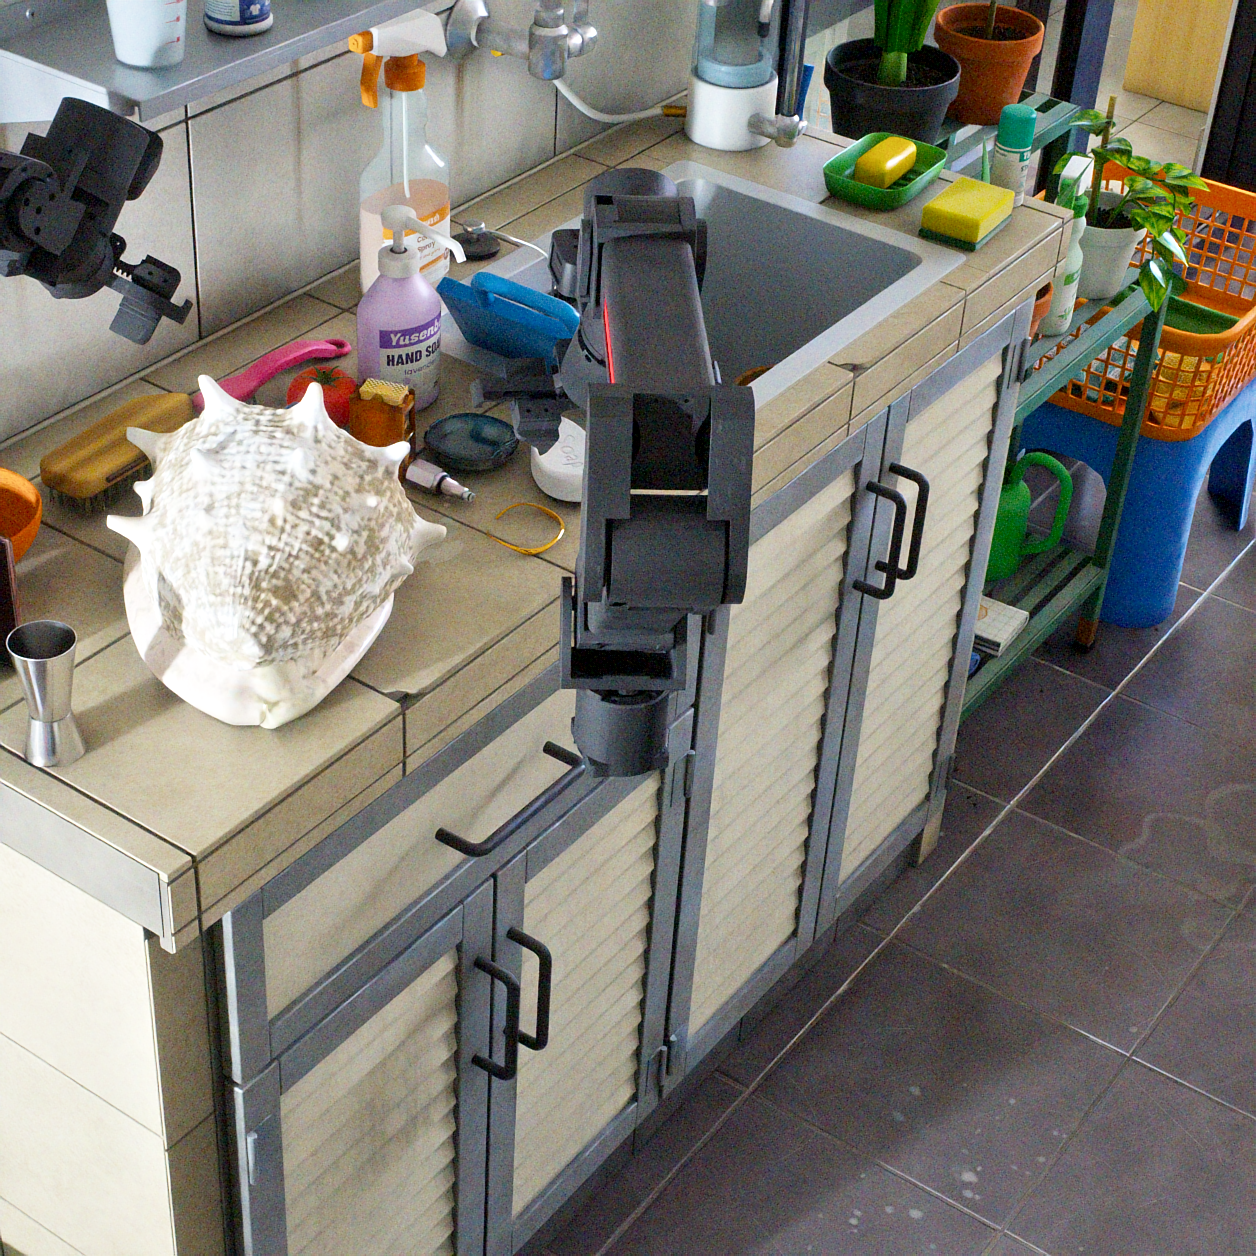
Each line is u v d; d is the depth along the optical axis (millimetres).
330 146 1965
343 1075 1691
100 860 1421
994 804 2812
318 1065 1654
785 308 2252
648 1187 2292
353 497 1527
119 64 1590
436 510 1734
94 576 1638
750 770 2116
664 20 2331
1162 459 2995
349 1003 1644
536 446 1535
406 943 1680
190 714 1515
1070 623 3139
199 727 1504
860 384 1961
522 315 1847
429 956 1718
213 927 1488
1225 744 2936
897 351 2000
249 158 1884
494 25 2032
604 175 1442
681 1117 2370
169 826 1423
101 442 1709
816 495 2004
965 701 2749
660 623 1343
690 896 2101
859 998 2526
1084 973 2577
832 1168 2325
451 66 2064
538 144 2228
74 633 1436
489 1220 2004
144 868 1394
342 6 1702
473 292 1871
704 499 1191
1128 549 3077
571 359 1474
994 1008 2524
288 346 1874
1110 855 2745
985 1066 2452
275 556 1484
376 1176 1794
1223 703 3007
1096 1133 2382
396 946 1669
